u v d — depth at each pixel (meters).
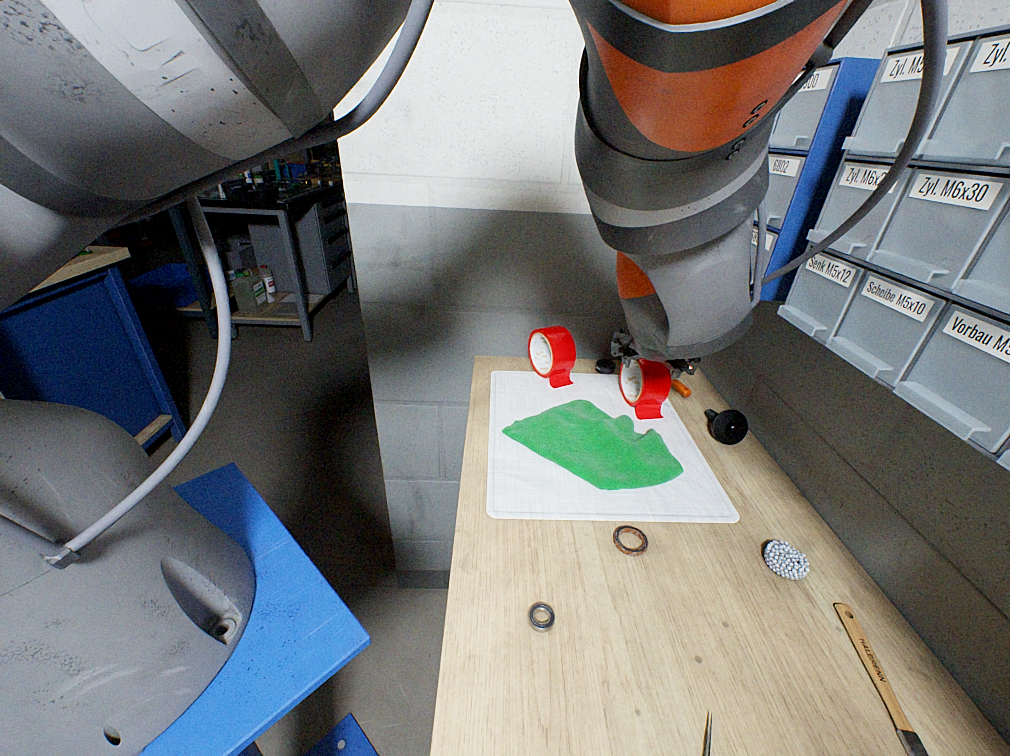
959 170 0.336
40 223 0.224
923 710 0.394
